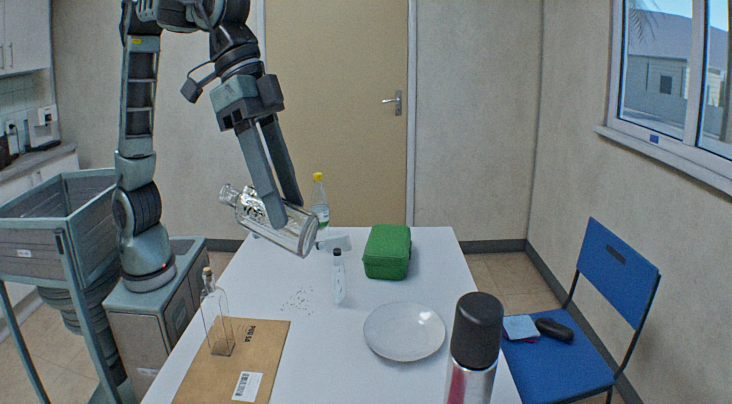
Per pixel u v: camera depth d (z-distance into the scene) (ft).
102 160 8.368
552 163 7.547
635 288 3.049
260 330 2.657
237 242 8.998
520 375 3.360
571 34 6.371
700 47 3.138
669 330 3.629
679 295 3.511
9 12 4.891
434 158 8.489
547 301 7.082
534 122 8.275
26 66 5.761
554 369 3.370
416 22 7.689
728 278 2.681
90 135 8.169
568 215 6.798
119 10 7.341
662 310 3.825
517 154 8.477
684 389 3.151
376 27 7.719
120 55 7.652
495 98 8.131
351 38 7.775
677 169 3.653
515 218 8.905
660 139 4.071
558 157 7.248
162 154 8.368
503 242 9.067
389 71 7.974
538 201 8.319
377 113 8.215
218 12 1.364
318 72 7.958
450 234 4.286
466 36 7.768
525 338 3.800
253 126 1.420
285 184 1.708
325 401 2.089
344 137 8.348
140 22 2.042
